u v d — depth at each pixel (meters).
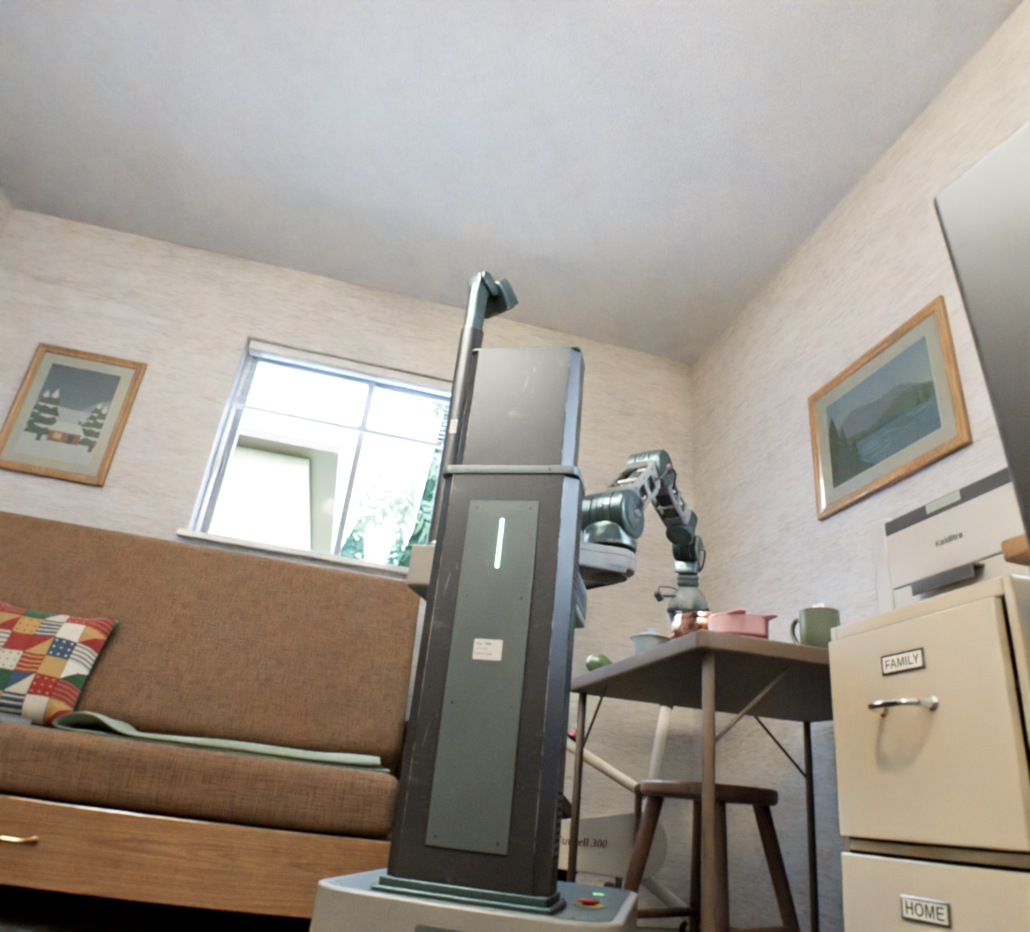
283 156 2.587
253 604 2.303
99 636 2.045
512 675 1.110
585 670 2.833
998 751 0.860
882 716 1.061
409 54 2.171
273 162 2.617
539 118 2.347
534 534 1.203
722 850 1.362
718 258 2.869
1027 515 0.459
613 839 2.170
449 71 2.214
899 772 1.008
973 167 0.535
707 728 1.250
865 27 1.945
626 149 2.428
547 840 1.017
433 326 3.258
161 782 1.555
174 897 1.483
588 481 3.161
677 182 2.537
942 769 0.936
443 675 1.133
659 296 3.122
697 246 2.820
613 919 0.974
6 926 1.466
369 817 1.640
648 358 3.510
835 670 1.190
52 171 2.730
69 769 1.516
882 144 2.293
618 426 3.312
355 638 2.333
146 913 1.814
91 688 2.016
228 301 3.039
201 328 2.959
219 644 2.197
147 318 2.913
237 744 1.711
